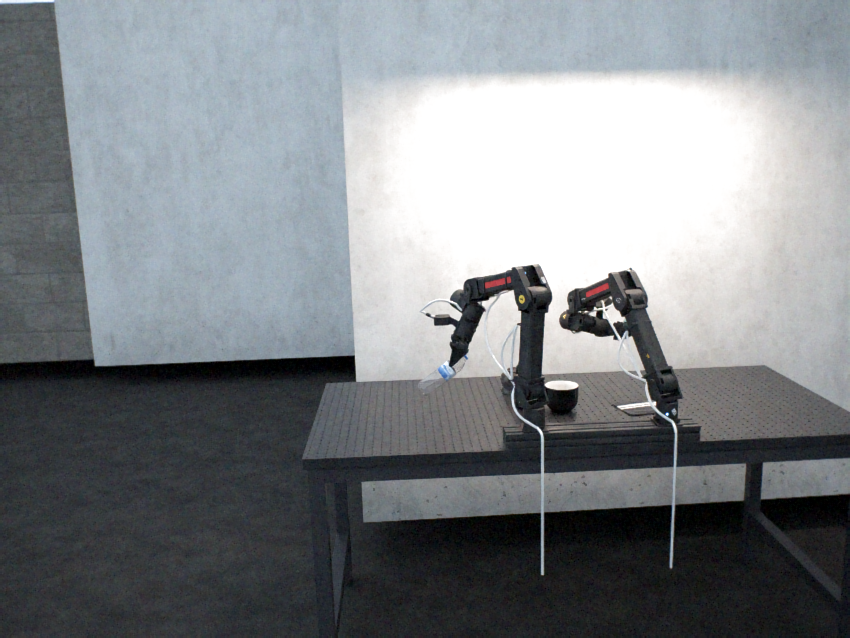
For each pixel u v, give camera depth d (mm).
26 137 5587
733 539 3208
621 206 2911
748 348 3053
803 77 2861
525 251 2921
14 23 5433
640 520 3406
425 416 2436
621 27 2784
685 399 2527
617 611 2723
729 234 2959
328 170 5548
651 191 2907
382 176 2833
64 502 3758
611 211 2912
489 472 2152
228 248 5610
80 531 3447
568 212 2903
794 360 3076
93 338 5672
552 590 2872
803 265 3002
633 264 2957
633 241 2940
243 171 5511
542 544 2153
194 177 5497
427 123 2807
